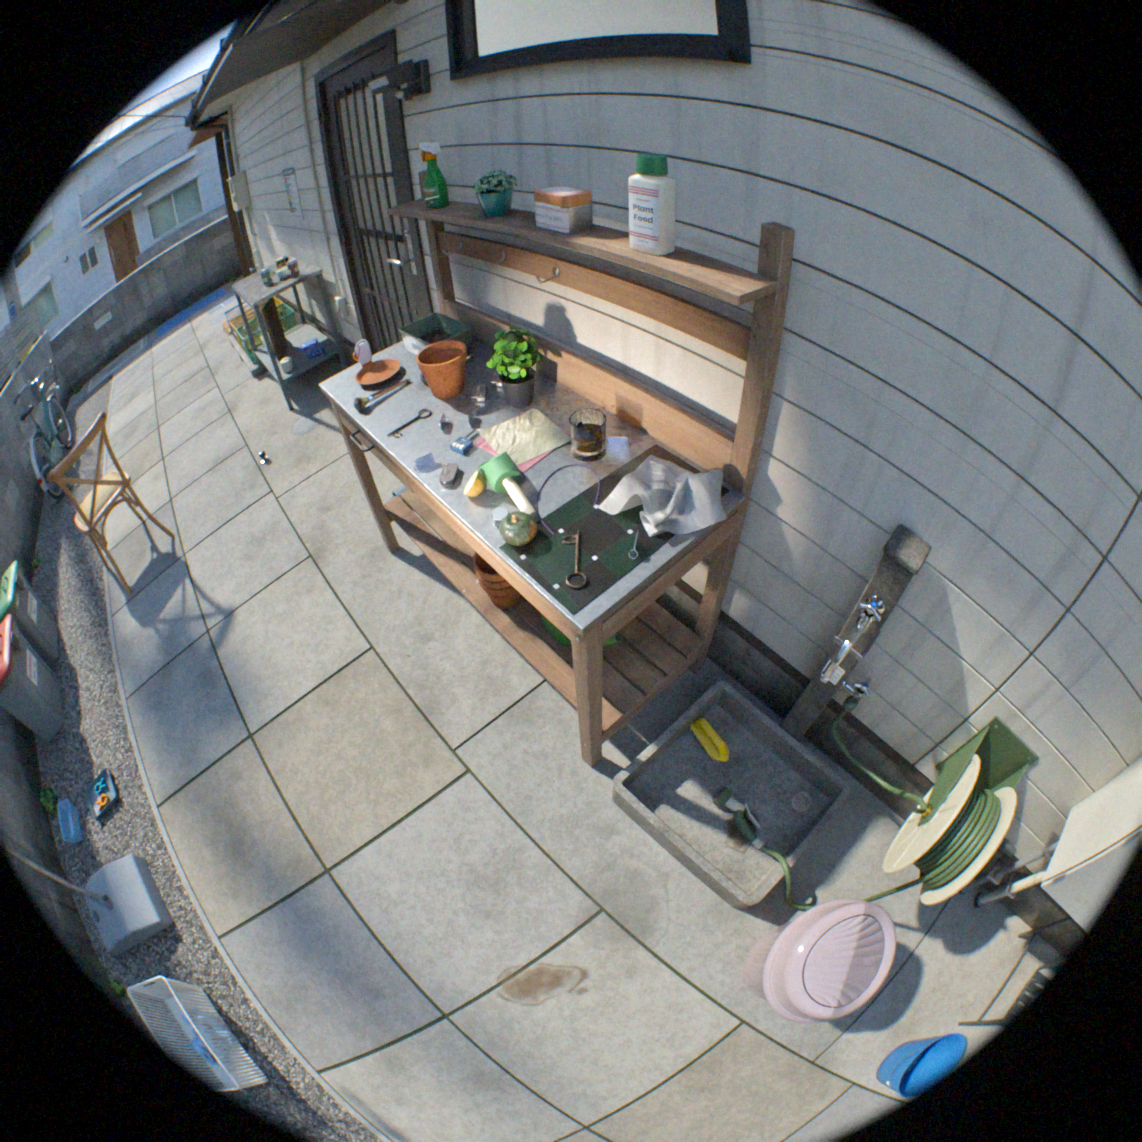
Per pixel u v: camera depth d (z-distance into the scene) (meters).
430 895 1.362
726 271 0.806
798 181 0.676
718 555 1.363
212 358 3.819
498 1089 0.907
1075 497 0.560
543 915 1.324
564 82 0.828
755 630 1.536
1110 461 0.459
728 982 1.132
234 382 3.404
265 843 1.430
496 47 0.873
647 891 1.357
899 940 1.098
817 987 0.748
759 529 1.301
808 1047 0.908
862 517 1.022
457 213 1.164
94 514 1.898
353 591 2.094
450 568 1.860
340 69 1.241
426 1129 0.745
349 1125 0.690
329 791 1.573
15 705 1.273
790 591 1.328
